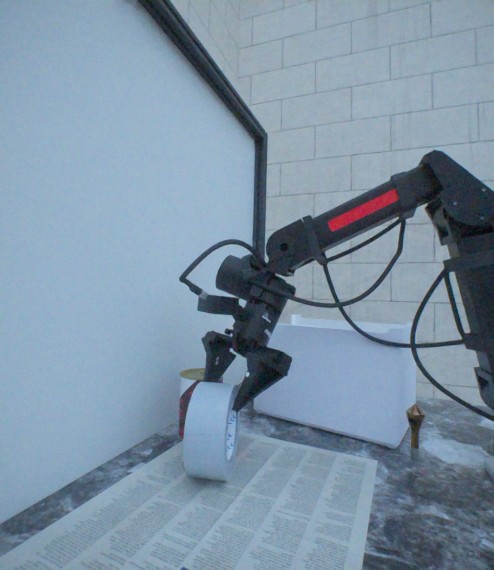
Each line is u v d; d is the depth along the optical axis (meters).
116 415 0.488
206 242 0.737
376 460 0.496
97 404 0.455
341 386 0.586
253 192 0.998
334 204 1.858
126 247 0.507
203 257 0.439
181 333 0.648
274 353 0.449
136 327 0.529
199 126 0.704
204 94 0.722
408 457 0.507
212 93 0.756
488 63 1.622
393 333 0.542
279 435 0.580
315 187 1.902
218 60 1.860
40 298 0.378
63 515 0.353
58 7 0.393
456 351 1.604
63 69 0.401
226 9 1.953
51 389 0.391
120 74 0.490
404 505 0.388
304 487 0.422
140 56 0.530
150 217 0.559
